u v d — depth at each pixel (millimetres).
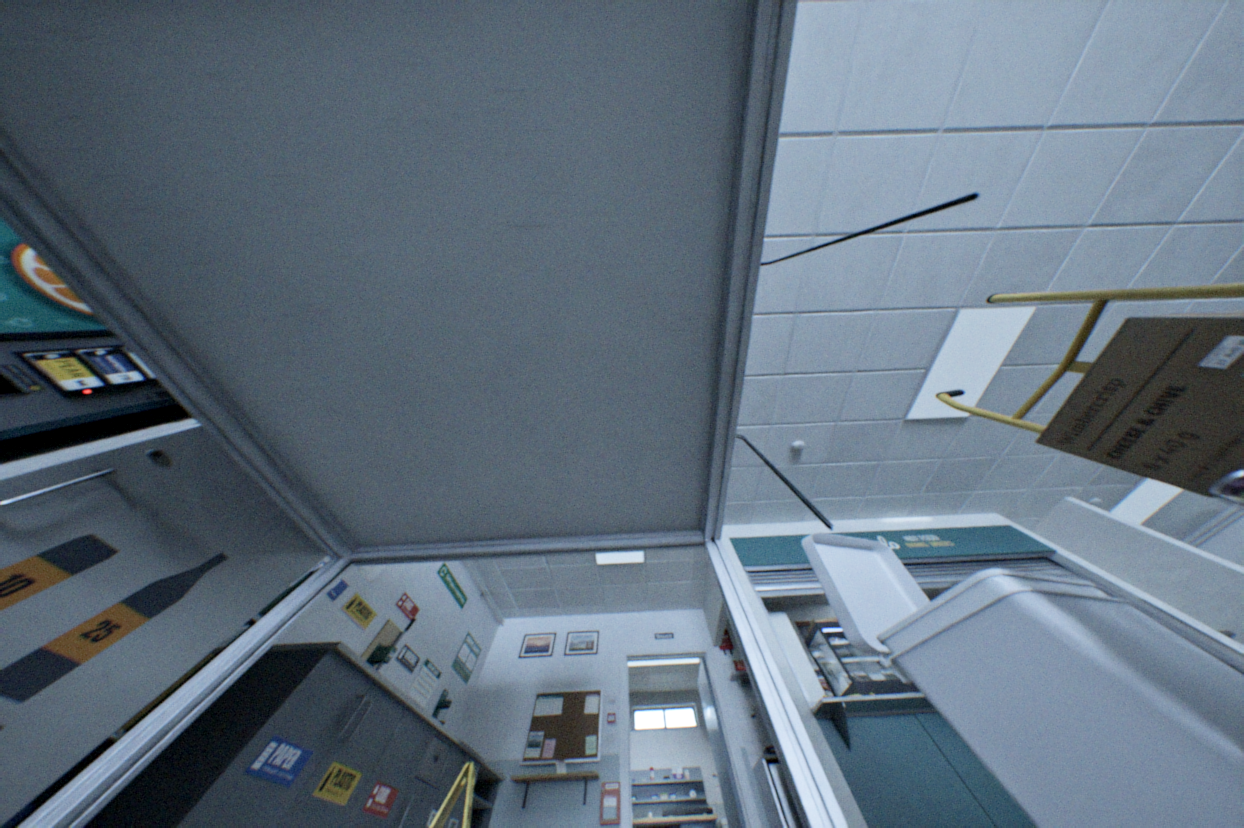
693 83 444
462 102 446
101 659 654
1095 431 526
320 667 1375
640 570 3999
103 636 658
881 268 2163
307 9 396
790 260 2117
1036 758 579
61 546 617
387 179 489
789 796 2458
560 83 439
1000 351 2511
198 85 428
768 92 426
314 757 1324
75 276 513
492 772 2752
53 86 424
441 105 447
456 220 521
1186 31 1604
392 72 428
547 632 4321
